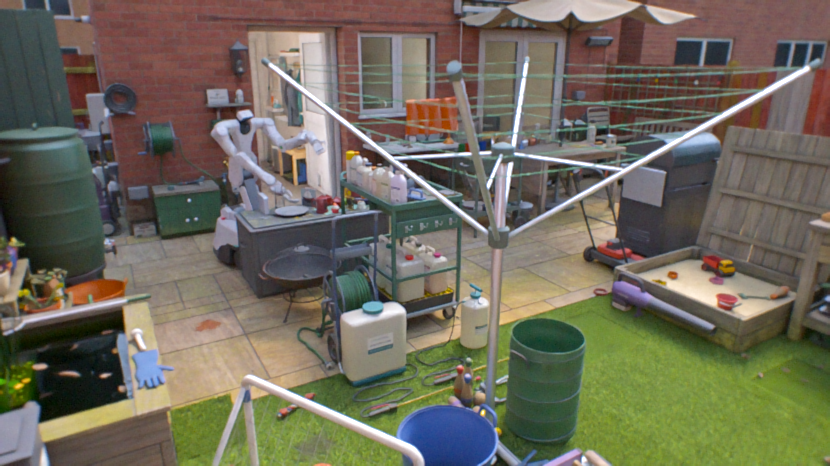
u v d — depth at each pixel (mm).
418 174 7136
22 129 3629
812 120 6035
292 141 4503
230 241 4610
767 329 3490
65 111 3968
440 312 3921
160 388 2096
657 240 4642
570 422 2592
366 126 6577
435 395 2975
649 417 2797
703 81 7055
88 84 7962
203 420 2680
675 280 4120
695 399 2943
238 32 5572
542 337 2799
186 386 3047
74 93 7905
